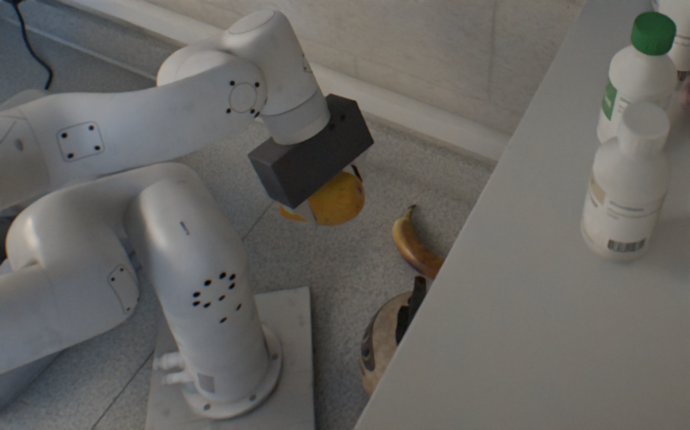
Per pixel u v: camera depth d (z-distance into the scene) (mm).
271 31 835
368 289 1112
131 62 1420
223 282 797
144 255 800
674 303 473
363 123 945
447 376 431
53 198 783
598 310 467
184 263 775
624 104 526
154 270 786
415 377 430
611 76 529
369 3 1086
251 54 831
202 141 743
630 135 434
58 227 756
